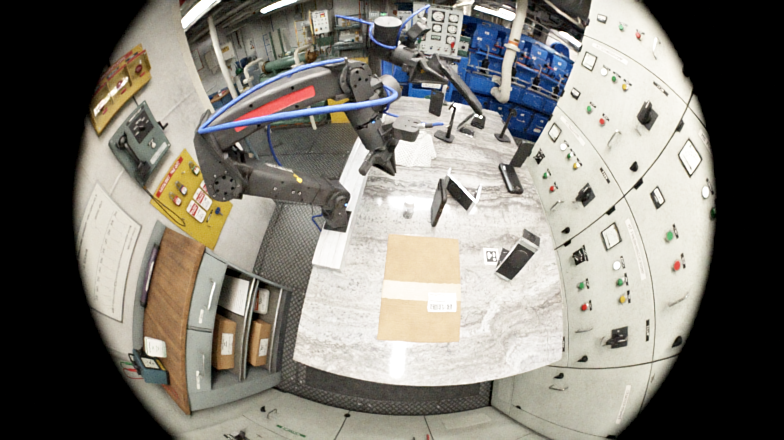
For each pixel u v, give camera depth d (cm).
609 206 33.3
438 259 49.7
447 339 37.5
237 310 68.8
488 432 33.9
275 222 146.6
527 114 196.2
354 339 37.7
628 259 22.4
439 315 41.1
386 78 30.3
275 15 228.4
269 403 44.8
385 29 27.7
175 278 32.8
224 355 46.4
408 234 54.4
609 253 31.2
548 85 159.9
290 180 29.1
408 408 71.2
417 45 140.2
